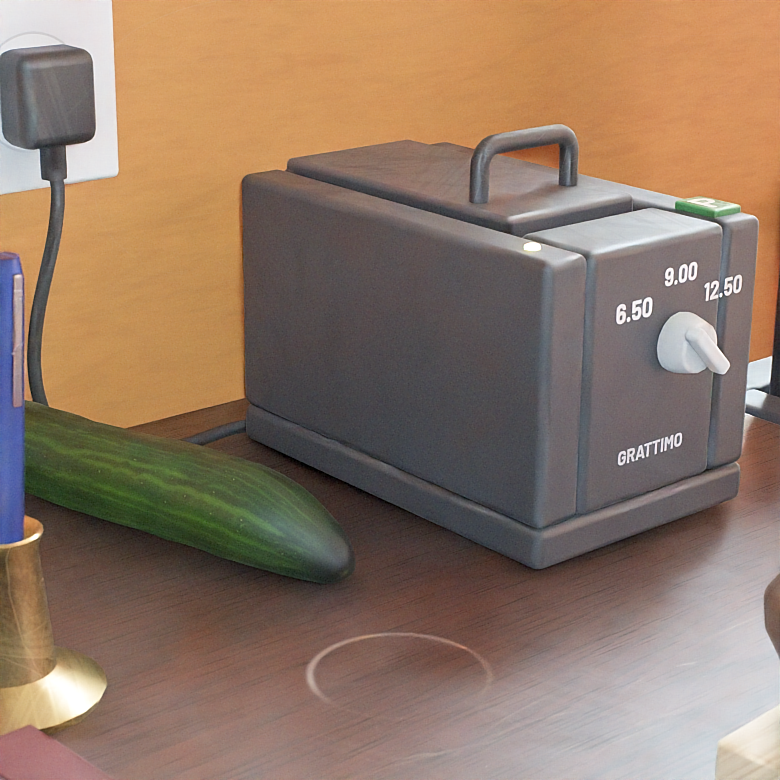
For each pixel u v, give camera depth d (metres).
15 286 0.562
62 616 0.681
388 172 0.795
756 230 0.746
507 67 0.974
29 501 0.783
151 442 0.742
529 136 0.751
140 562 0.726
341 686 0.632
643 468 0.738
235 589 0.704
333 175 0.798
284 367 0.812
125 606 0.689
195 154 0.860
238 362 0.908
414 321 0.738
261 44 0.868
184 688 0.630
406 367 0.747
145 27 0.825
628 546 0.746
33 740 0.542
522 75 0.982
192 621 0.678
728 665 0.650
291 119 0.891
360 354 0.769
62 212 0.795
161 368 0.879
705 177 1.101
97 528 0.757
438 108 0.950
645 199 0.770
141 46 0.827
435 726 0.607
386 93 0.925
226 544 0.710
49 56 0.765
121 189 0.839
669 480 0.751
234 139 0.872
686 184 1.091
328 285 0.776
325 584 0.709
